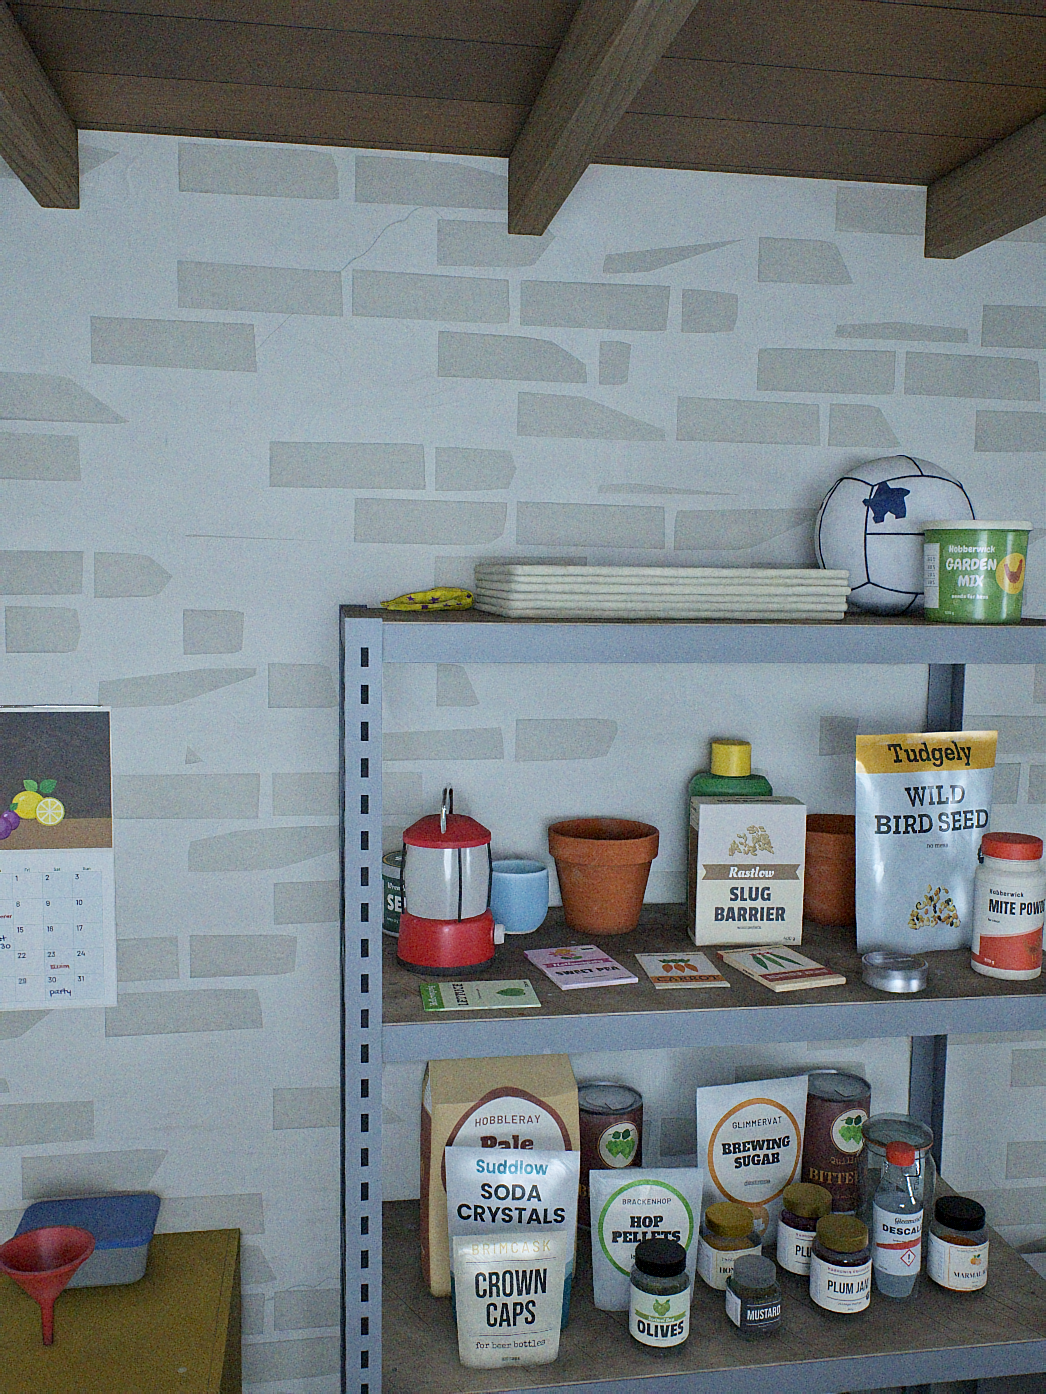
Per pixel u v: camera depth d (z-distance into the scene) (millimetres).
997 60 1364
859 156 1685
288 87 1469
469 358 1730
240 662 1723
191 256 1659
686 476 1797
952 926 1628
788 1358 1472
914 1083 1946
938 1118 1934
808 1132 1809
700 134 1608
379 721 1307
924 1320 1551
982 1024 1459
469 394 1736
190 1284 1656
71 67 1418
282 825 1755
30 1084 1736
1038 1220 2015
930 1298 1598
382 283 1701
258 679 1729
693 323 1776
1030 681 1916
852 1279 1536
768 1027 1415
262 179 1663
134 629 1696
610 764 1823
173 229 1652
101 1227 1666
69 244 1633
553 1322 1454
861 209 1797
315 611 1732
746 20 1273
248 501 1703
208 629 1711
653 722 1826
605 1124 1729
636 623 1346
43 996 1720
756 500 1817
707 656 1359
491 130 1604
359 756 1307
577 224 1736
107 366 1656
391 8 1257
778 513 1824
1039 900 1511
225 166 1653
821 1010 1424
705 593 1475
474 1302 1438
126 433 1668
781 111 1524
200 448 1686
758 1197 1705
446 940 1500
